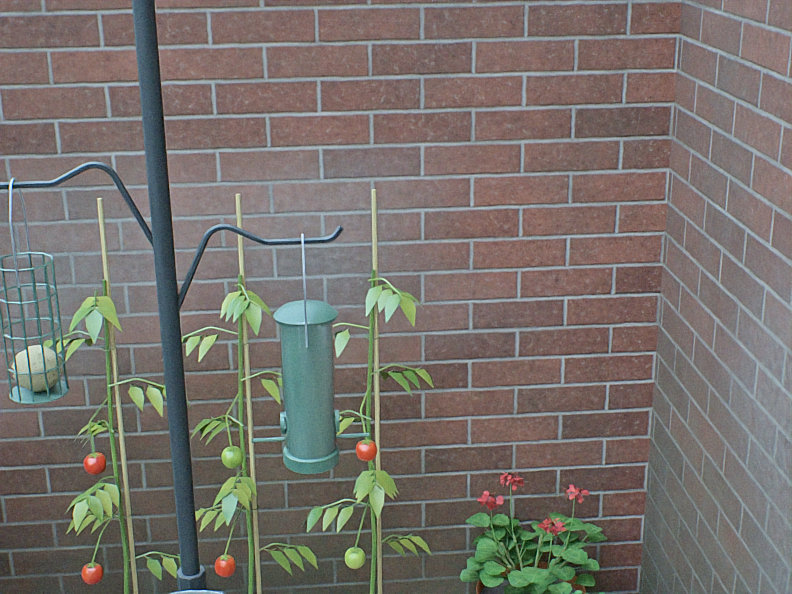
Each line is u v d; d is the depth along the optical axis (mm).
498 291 2685
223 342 2669
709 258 2383
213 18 2420
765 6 2049
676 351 2621
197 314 2641
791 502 2022
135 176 2520
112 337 2438
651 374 2792
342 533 2869
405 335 2702
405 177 2573
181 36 2427
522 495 2876
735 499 2290
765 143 2073
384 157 2553
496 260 2658
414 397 2759
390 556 2904
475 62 2499
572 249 2665
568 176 2604
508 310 2703
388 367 2727
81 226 2547
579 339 2744
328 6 2432
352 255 2624
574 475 2870
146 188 2531
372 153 2548
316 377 1414
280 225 2586
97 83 2445
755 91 2109
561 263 2674
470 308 2693
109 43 2419
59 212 2533
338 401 2746
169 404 1431
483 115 2540
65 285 2590
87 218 2542
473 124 2545
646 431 2845
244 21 2428
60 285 2589
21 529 2789
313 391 1419
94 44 2417
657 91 2555
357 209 2588
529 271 2674
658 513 2808
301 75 2476
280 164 2538
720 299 2329
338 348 2440
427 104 2521
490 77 2513
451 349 2725
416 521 2876
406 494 2847
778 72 2005
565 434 2828
